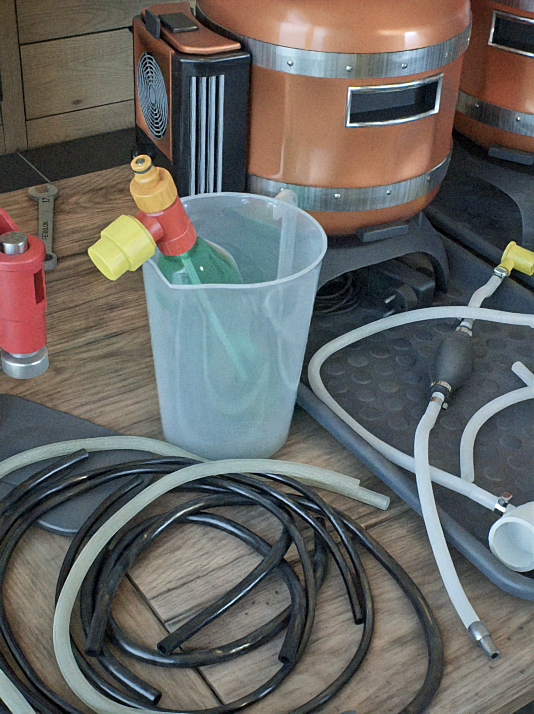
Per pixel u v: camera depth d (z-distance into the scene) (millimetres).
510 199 1550
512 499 1047
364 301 1316
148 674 867
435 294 1339
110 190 1521
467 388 1188
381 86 1095
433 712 852
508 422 1141
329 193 1155
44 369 983
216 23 1121
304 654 891
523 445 1115
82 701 844
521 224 1493
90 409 1131
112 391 1157
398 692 866
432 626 905
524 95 1329
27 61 3227
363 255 1239
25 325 944
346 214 1176
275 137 1137
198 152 1138
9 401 1117
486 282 1338
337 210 1169
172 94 1101
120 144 3434
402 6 1077
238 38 1101
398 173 1169
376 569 970
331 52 1071
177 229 921
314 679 871
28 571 948
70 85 3344
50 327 1246
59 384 1162
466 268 1361
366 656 892
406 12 1078
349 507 1032
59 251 1382
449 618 929
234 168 1157
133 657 873
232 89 1105
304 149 1135
